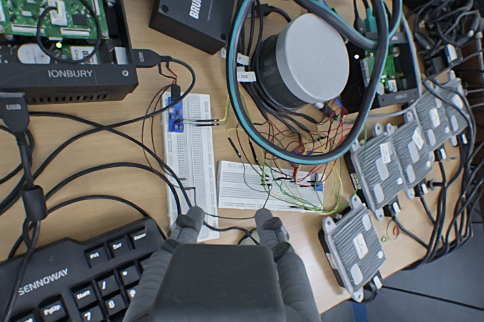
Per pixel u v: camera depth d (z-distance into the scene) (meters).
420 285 1.235
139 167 0.312
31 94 0.235
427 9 0.581
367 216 0.452
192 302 0.072
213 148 0.363
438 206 0.599
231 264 0.089
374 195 0.463
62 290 0.259
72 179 0.281
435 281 1.182
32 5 0.229
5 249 0.258
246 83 0.382
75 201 0.282
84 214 0.289
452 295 1.139
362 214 0.447
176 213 0.326
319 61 0.360
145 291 0.142
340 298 0.457
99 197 0.291
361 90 0.444
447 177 0.637
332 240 0.421
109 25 0.265
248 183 0.375
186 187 0.327
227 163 0.361
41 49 0.223
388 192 0.484
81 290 0.260
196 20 0.321
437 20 0.556
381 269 0.510
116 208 0.304
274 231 0.219
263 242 0.208
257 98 0.385
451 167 0.648
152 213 0.322
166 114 0.327
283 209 0.400
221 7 0.337
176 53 0.345
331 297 0.448
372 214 0.506
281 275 0.165
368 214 0.463
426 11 0.554
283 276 0.162
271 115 0.410
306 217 0.431
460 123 0.622
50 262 0.255
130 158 0.313
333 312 1.482
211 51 0.359
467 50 0.712
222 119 0.361
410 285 1.271
